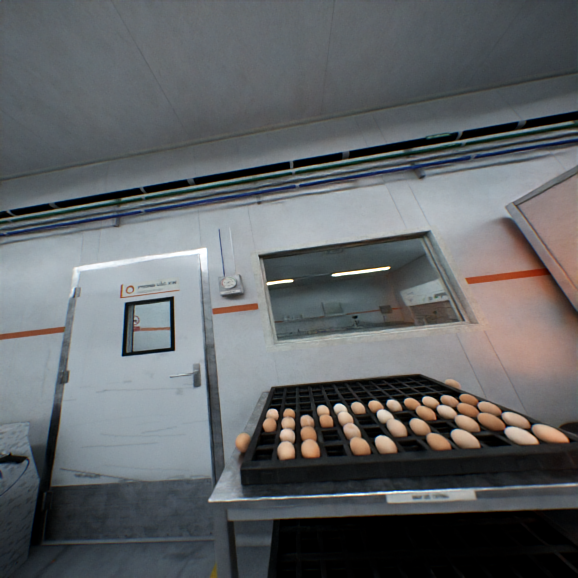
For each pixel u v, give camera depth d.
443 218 1.124
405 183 1.221
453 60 1.193
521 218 0.973
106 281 1.239
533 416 0.818
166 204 1.385
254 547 0.767
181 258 1.228
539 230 0.921
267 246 1.196
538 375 0.858
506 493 0.305
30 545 0.873
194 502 0.850
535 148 1.118
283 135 1.460
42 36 0.930
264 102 1.305
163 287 1.181
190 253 1.237
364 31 1.031
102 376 1.060
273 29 0.989
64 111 1.232
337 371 0.949
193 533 0.819
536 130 1.137
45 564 0.789
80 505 0.893
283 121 1.439
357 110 1.419
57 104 1.193
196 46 1.018
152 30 0.949
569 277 0.857
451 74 1.264
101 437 0.970
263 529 0.803
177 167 1.482
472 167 1.203
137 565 0.750
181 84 1.164
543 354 0.878
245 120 1.404
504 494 0.305
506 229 1.065
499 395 0.852
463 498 0.308
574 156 1.150
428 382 0.745
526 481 0.314
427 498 0.313
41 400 1.066
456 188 1.172
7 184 1.642
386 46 1.098
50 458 0.970
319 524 0.490
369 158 1.209
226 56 1.067
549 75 1.331
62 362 1.114
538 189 0.889
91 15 0.887
